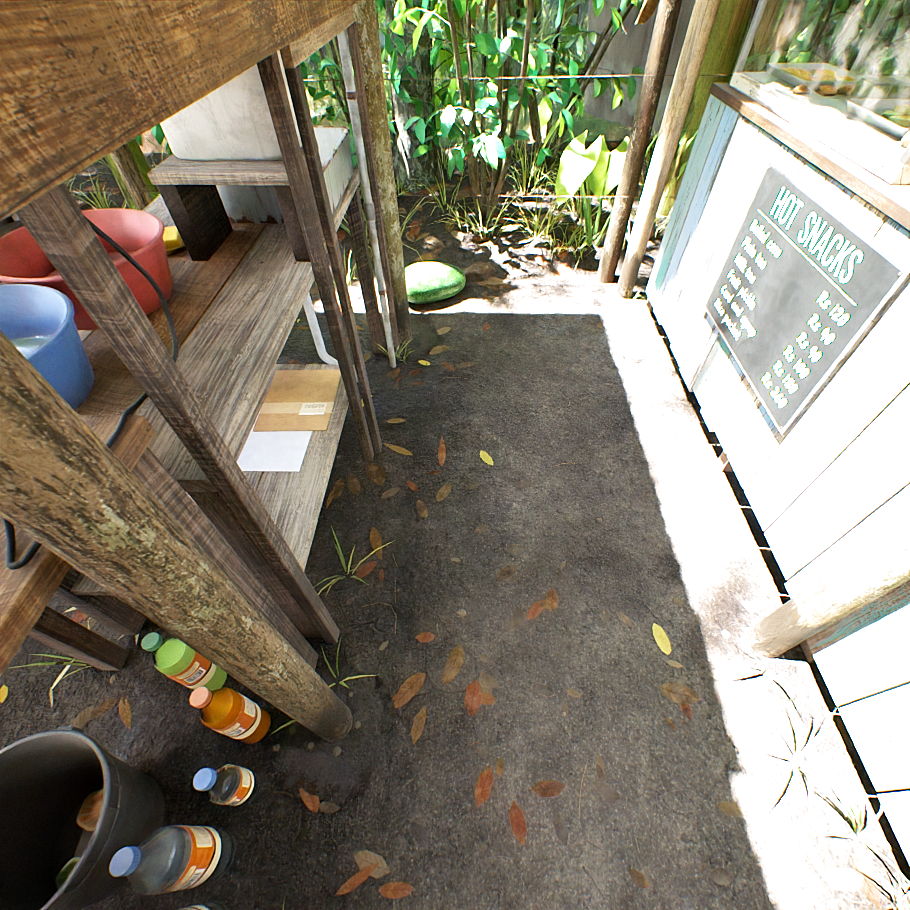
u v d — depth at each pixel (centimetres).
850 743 103.2
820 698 109.3
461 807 95.8
